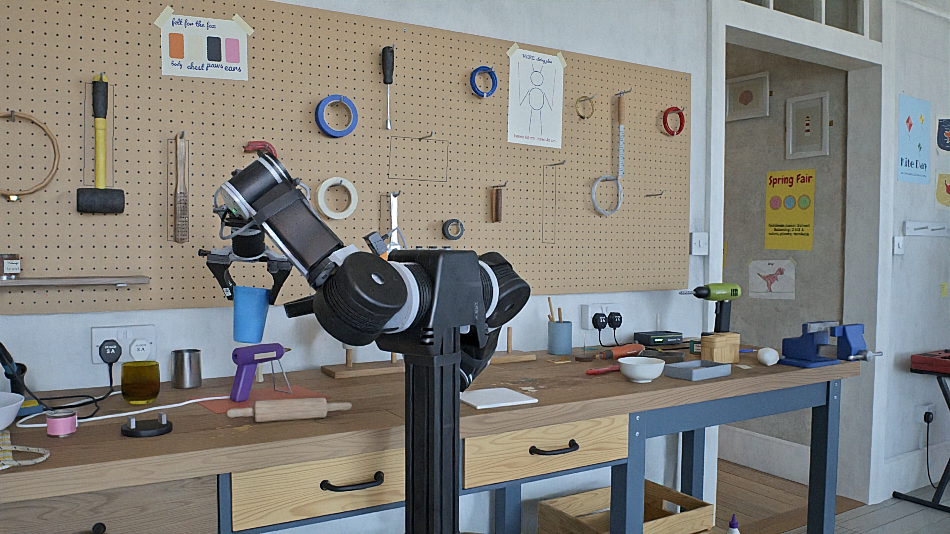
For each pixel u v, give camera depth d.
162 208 1.804
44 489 1.105
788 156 3.855
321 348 2.056
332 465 1.394
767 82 3.957
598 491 2.361
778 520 3.293
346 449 1.360
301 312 1.357
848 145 3.552
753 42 3.074
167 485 1.236
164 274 1.813
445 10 2.211
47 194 1.672
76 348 1.738
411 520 1.150
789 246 3.885
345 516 1.417
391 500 1.461
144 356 1.757
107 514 1.189
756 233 4.067
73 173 1.698
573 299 2.508
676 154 2.697
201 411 1.507
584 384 1.833
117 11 1.730
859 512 3.389
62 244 1.693
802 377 2.054
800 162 3.818
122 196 1.691
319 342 2.053
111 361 1.719
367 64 2.065
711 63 2.776
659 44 2.666
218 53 1.855
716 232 2.824
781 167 3.919
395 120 2.117
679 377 1.908
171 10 1.791
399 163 2.129
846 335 2.014
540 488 2.470
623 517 1.803
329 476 1.392
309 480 1.372
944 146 3.736
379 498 1.447
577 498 2.318
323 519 1.394
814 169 3.747
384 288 0.990
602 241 2.531
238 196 1.002
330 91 2.013
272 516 1.338
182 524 1.251
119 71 1.739
